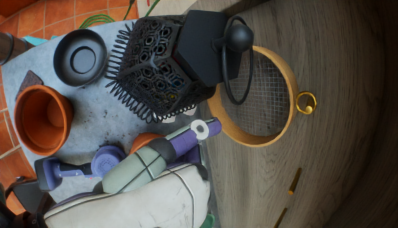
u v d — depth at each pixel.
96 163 0.231
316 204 0.172
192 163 0.090
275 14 0.158
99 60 0.253
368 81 0.079
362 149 0.097
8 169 0.382
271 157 0.258
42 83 0.185
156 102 0.125
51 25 0.548
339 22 0.086
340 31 0.091
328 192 0.150
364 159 0.094
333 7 0.083
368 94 0.083
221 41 0.076
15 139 0.474
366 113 0.089
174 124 0.413
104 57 0.252
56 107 0.218
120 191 0.054
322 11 0.098
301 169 0.196
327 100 0.139
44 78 0.190
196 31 0.075
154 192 0.059
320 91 0.145
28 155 0.172
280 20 0.156
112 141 0.318
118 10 0.853
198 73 0.081
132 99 0.333
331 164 0.145
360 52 0.078
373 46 0.059
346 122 0.118
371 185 0.051
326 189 0.154
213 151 0.464
